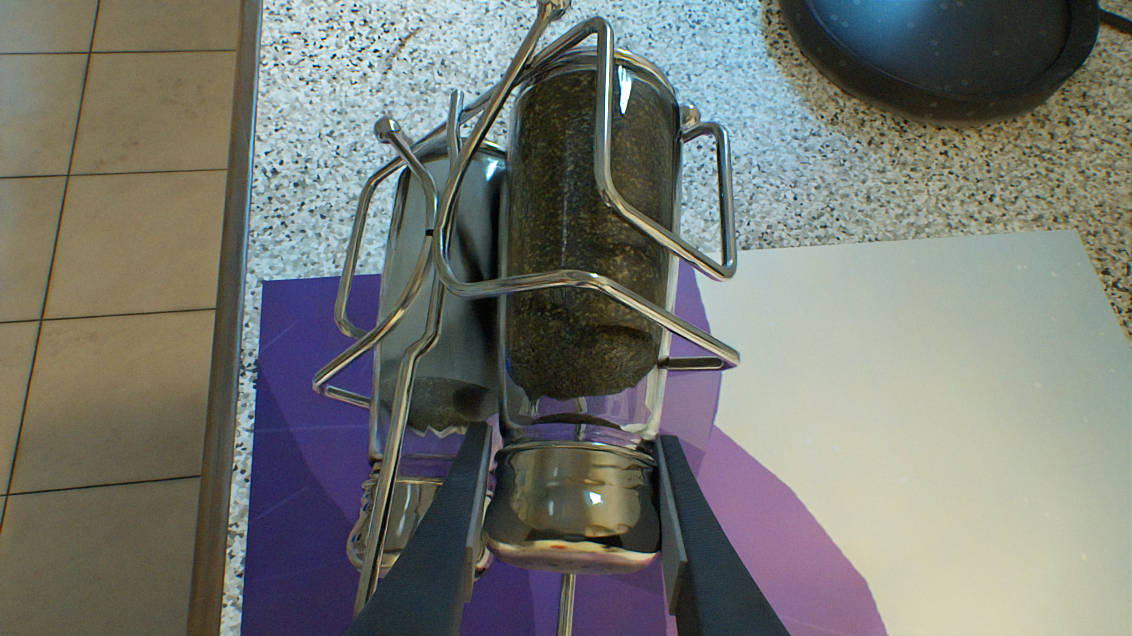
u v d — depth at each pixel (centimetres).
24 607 108.7
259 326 33.3
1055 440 33.9
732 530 31.1
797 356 34.6
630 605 29.6
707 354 34.3
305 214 35.9
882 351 35.1
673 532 12.5
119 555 112.3
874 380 34.4
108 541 113.0
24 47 149.2
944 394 34.4
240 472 30.7
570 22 42.3
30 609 108.6
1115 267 38.1
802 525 31.4
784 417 33.3
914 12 42.3
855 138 40.4
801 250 37.0
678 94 40.7
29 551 111.7
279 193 36.2
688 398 33.4
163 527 114.4
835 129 40.5
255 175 36.5
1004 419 34.1
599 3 43.0
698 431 32.8
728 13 43.5
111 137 142.2
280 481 30.5
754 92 41.2
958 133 41.0
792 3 42.0
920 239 37.8
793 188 38.7
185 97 147.3
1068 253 38.1
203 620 28.4
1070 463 33.5
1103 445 34.0
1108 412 34.7
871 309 36.0
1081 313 36.7
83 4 154.7
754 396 33.6
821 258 36.9
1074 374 35.3
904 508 32.1
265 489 30.4
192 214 136.8
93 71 148.1
